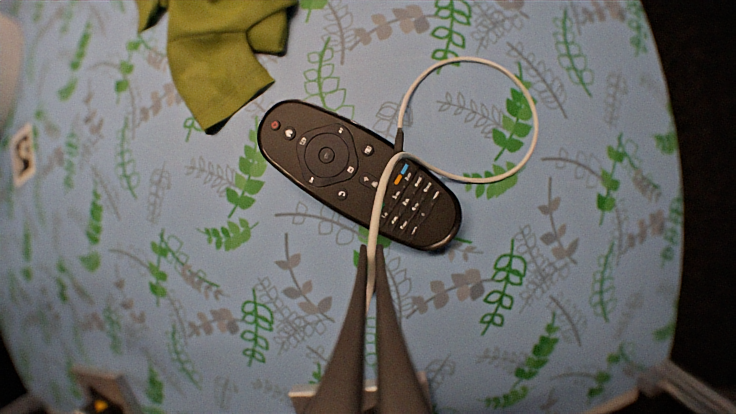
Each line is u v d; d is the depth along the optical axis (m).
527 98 0.215
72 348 0.297
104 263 0.270
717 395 0.138
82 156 0.261
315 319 0.249
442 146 0.227
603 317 0.226
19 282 0.302
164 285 0.262
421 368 0.246
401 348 0.078
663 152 0.205
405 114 0.228
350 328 0.086
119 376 0.278
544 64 0.212
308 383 0.257
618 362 0.228
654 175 0.208
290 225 0.243
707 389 0.151
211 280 0.256
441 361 0.244
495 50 0.215
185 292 0.260
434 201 0.209
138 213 0.258
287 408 0.263
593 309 0.226
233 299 0.255
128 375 0.286
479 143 0.224
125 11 0.240
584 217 0.221
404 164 0.208
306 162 0.213
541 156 0.220
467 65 0.219
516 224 0.227
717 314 1.008
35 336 0.311
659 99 0.200
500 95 0.219
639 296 0.220
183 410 0.281
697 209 0.988
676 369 0.198
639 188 0.212
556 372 0.235
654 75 0.198
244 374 0.263
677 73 0.937
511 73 0.216
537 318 0.232
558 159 0.219
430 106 0.225
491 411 0.245
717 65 0.885
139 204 0.257
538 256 0.228
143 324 0.272
